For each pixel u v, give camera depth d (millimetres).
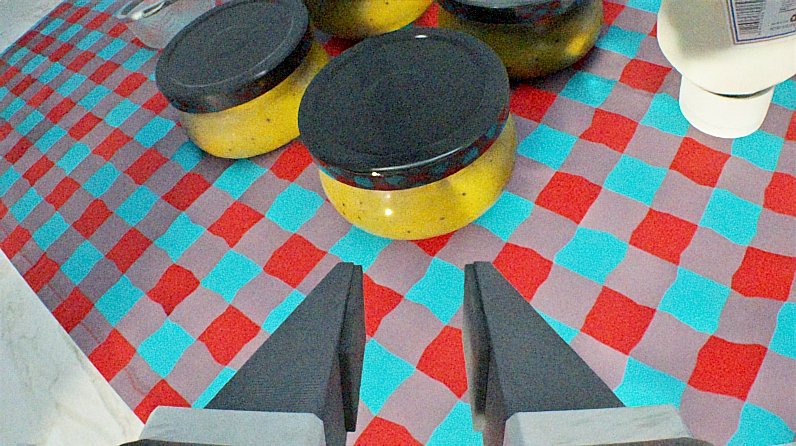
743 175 225
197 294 255
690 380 182
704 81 212
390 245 247
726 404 169
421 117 213
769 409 161
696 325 194
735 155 232
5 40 507
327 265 248
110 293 267
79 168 335
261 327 237
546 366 91
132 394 230
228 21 291
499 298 113
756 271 199
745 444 157
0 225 324
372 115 220
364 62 241
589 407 81
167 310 253
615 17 304
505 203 246
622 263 216
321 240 257
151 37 397
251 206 279
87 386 238
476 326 108
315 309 111
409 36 244
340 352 102
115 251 284
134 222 293
